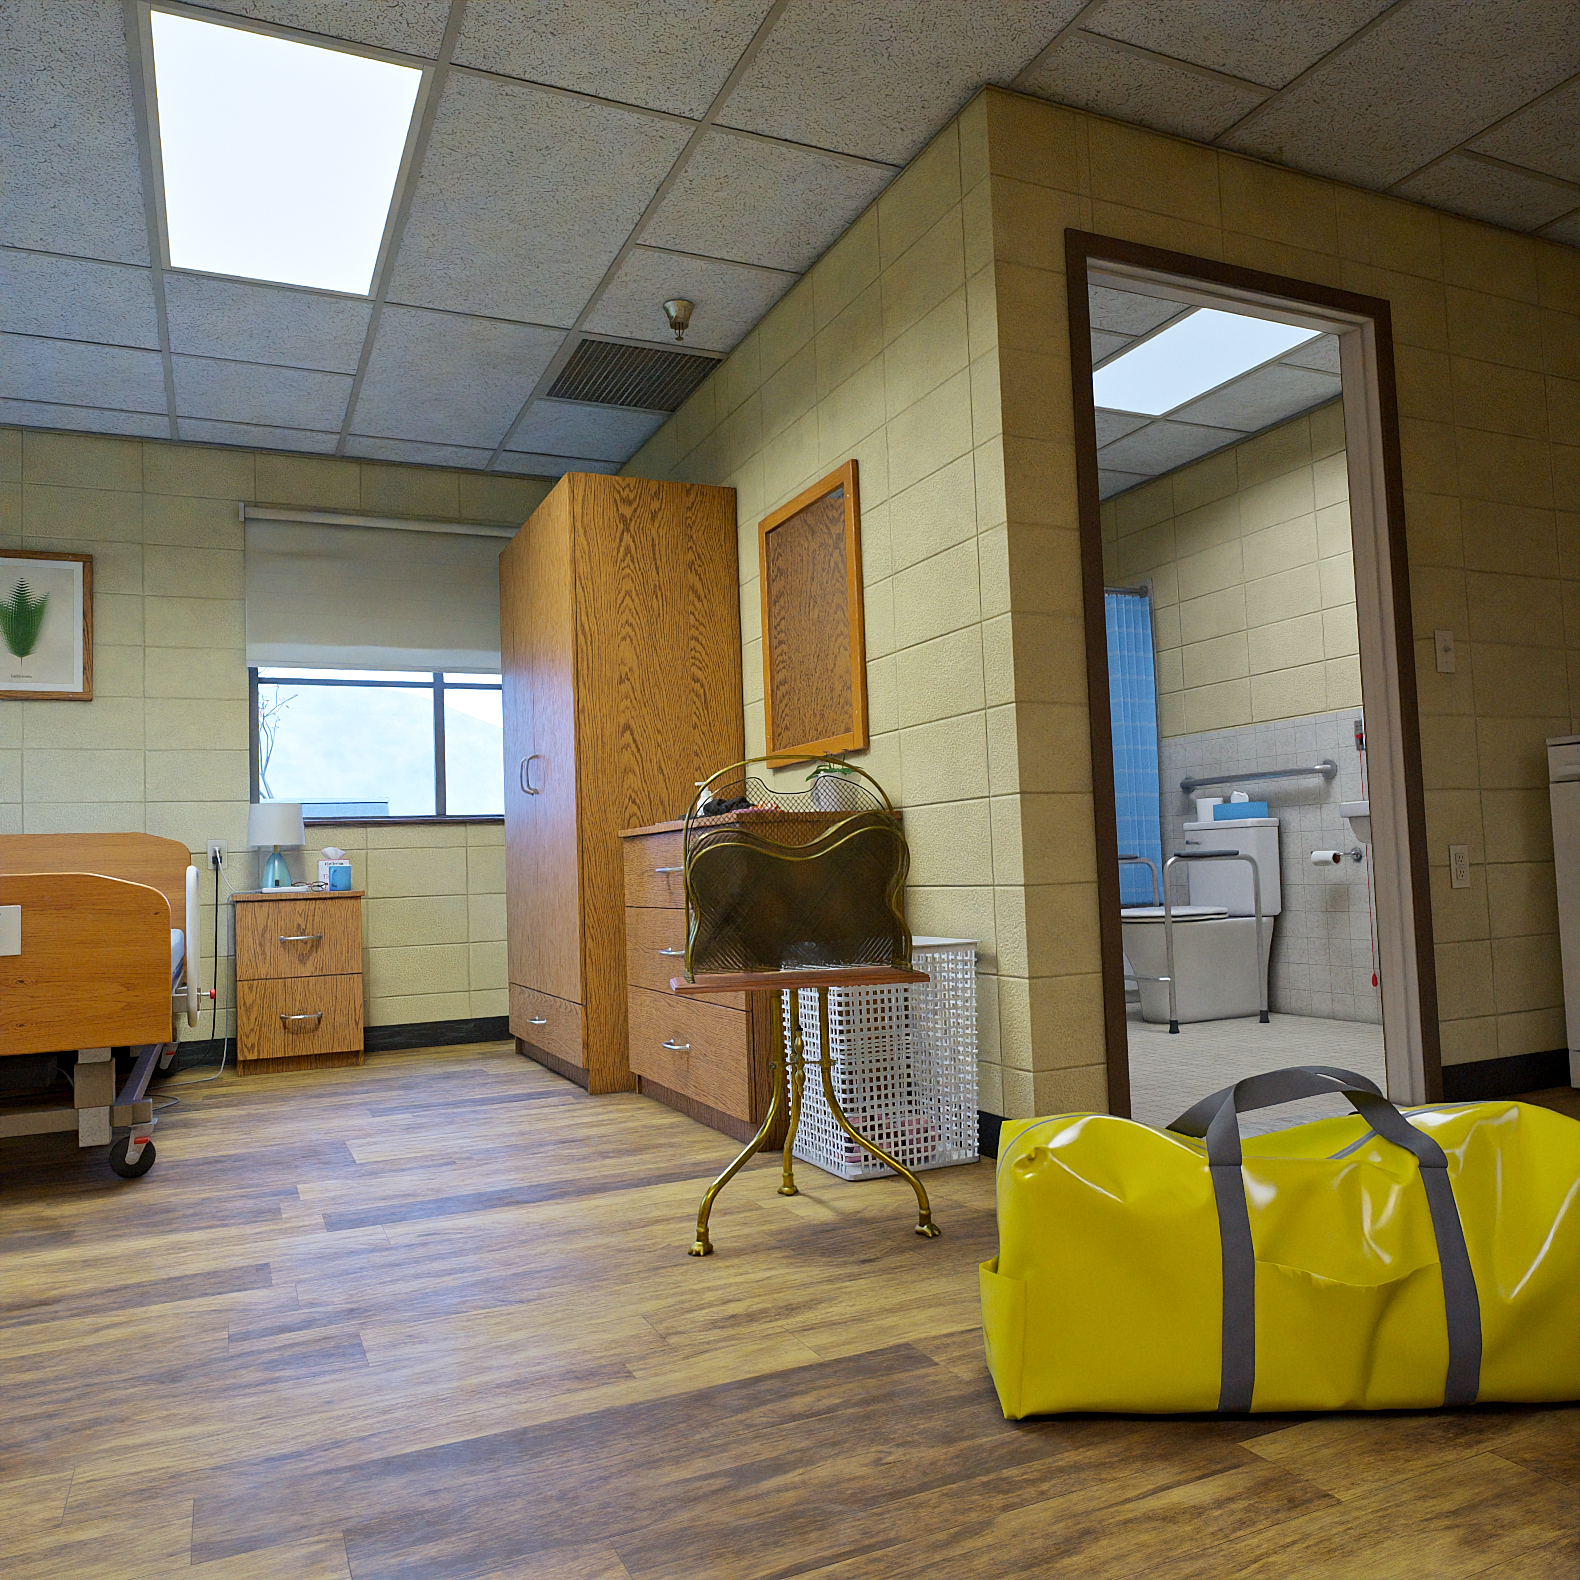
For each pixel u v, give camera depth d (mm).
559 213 3355
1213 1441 1434
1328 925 4984
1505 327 3569
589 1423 1543
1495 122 3079
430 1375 1711
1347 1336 1428
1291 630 5152
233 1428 1563
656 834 3622
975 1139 2847
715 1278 2080
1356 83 2904
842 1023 3120
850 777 3211
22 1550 1285
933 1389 1607
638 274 3712
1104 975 2803
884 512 3300
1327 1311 1435
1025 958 2737
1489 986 3346
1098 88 2894
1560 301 3686
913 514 3163
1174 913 4936
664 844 3556
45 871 4561
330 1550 1266
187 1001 3441
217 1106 3915
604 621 4014
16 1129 2855
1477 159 3237
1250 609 5357
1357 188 3349
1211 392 4820
